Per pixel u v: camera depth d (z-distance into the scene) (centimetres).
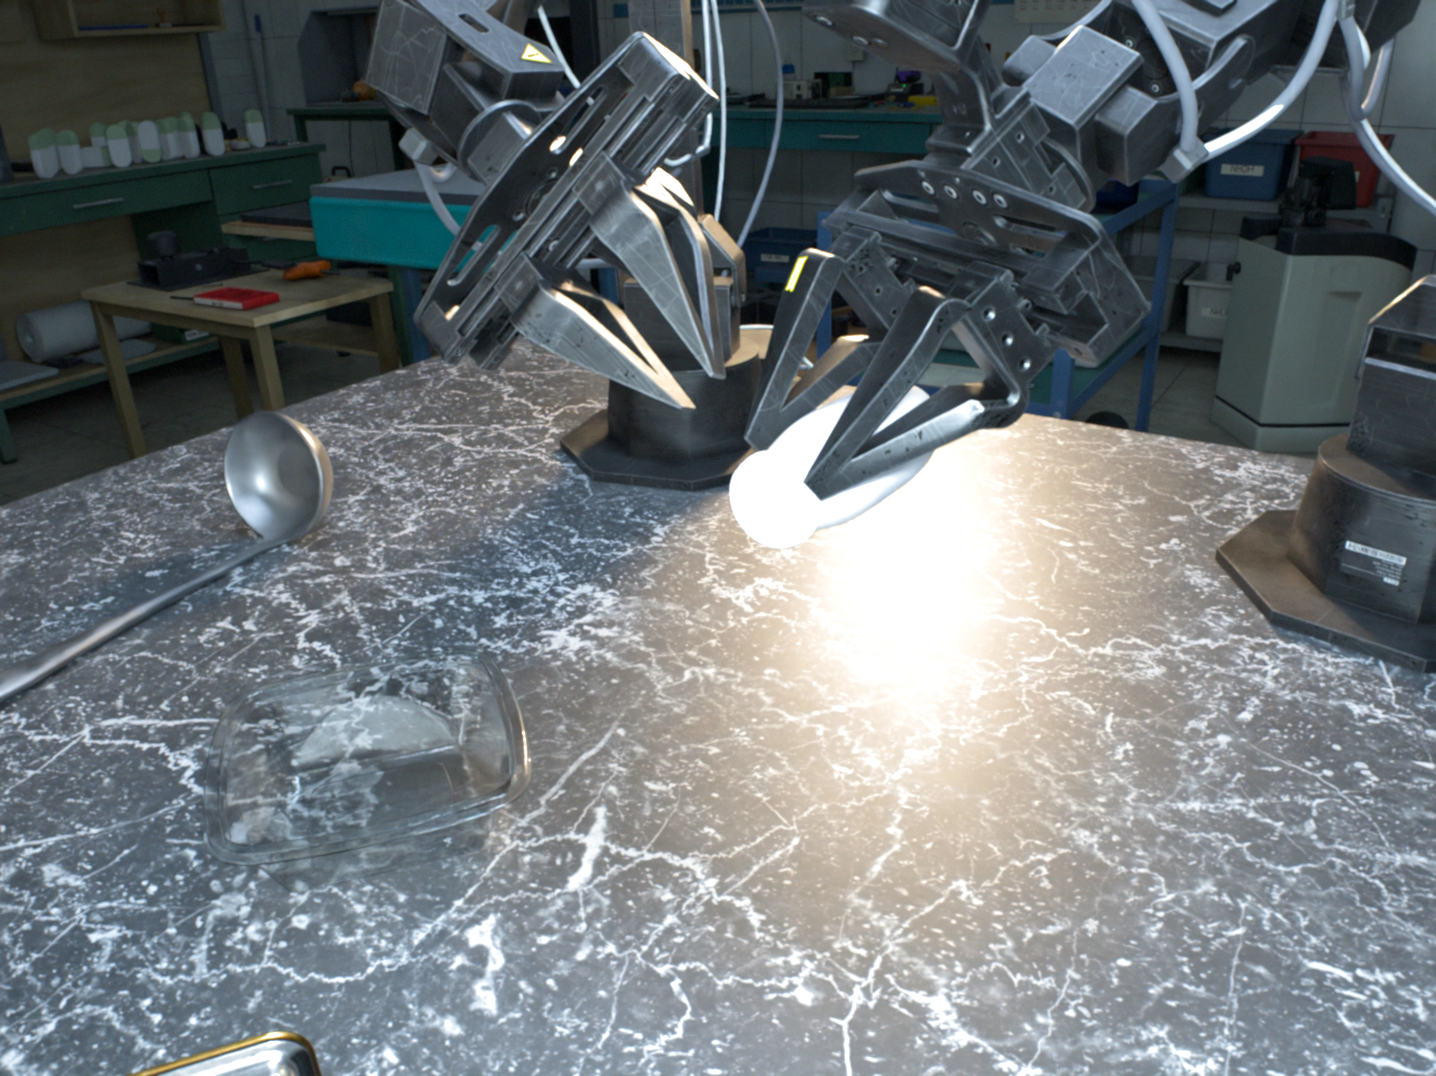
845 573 70.9
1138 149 36.8
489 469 89.7
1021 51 38.0
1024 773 51.5
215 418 358.5
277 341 273.1
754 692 58.5
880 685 58.8
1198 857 45.8
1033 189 37.8
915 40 33.4
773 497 38.6
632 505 82.0
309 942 42.8
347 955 42.2
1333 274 283.1
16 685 59.0
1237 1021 38.1
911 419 37.1
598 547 75.5
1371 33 39.3
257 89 653.2
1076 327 34.5
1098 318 33.9
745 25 469.1
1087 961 40.9
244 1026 39.1
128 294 224.1
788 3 454.9
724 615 66.3
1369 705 55.5
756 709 57.0
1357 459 64.6
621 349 41.1
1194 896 43.8
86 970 41.5
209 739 55.7
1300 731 53.7
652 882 45.6
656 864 46.6
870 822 48.6
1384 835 46.5
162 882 46.0
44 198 316.2
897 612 66.0
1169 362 386.8
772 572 71.3
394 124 595.4
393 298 232.4
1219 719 54.9
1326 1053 36.6
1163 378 369.6
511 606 68.0
